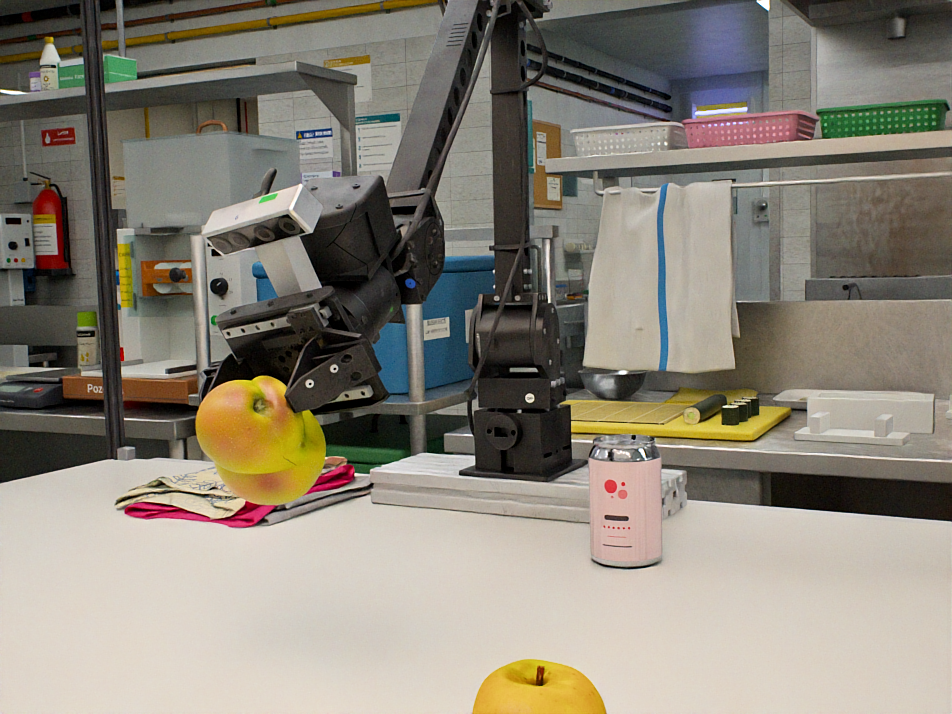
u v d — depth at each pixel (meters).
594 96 8.219
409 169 0.969
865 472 1.710
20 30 5.906
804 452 1.751
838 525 1.174
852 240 4.133
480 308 1.251
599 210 8.344
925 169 4.001
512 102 1.233
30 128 5.939
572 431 1.994
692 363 2.245
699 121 2.235
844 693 0.735
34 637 0.892
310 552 1.123
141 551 1.147
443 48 1.064
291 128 5.200
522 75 1.258
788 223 4.230
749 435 1.857
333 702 0.743
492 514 1.265
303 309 0.767
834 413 1.945
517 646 0.838
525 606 0.932
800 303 2.403
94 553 1.145
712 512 1.246
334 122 5.092
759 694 0.737
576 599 0.947
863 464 1.710
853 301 2.354
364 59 4.988
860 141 2.071
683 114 9.796
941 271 4.007
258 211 0.783
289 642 0.861
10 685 0.792
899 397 1.978
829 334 2.382
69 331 3.379
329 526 1.230
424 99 1.024
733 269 2.247
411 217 0.915
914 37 3.980
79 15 5.710
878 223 4.087
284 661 0.821
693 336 2.240
